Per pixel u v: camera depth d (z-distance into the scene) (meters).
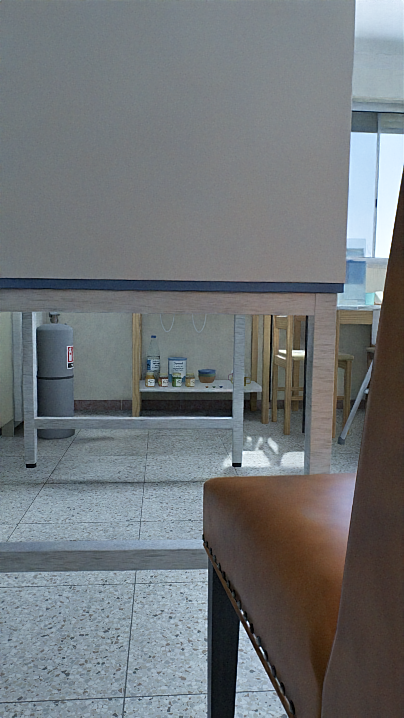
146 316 3.648
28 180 0.966
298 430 3.115
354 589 0.330
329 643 0.393
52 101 0.955
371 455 0.307
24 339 2.263
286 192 0.995
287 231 1.002
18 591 1.311
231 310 1.026
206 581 1.371
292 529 0.534
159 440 2.837
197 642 1.119
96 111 0.961
